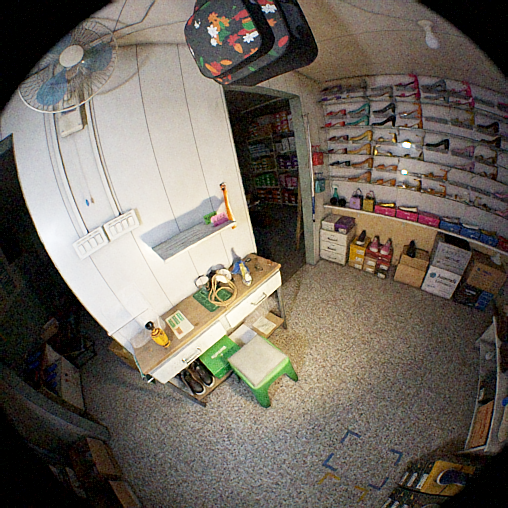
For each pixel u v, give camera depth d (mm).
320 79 1318
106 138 499
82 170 473
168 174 804
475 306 1145
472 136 694
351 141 1666
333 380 1151
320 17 335
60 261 492
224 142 972
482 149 676
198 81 675
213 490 503
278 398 1111
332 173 2064
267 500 445
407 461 438
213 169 989
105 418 846
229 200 1150
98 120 428
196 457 723
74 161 426
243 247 1368
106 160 544
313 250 2272
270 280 1203
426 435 530
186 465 655
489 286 950
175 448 764
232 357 1051
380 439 664
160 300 969
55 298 1830
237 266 1250
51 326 1177
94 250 605
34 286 1366
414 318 1389
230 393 1183
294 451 750
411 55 456
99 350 1544
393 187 1634
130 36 228
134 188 698
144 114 578
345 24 359
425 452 425
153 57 424
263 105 2993
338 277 2124
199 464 676
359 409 904
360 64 847
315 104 1486
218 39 194
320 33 497
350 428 805
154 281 915
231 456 747
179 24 291
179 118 717
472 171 822
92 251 598
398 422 715
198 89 702
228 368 1196
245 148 4851
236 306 1034
